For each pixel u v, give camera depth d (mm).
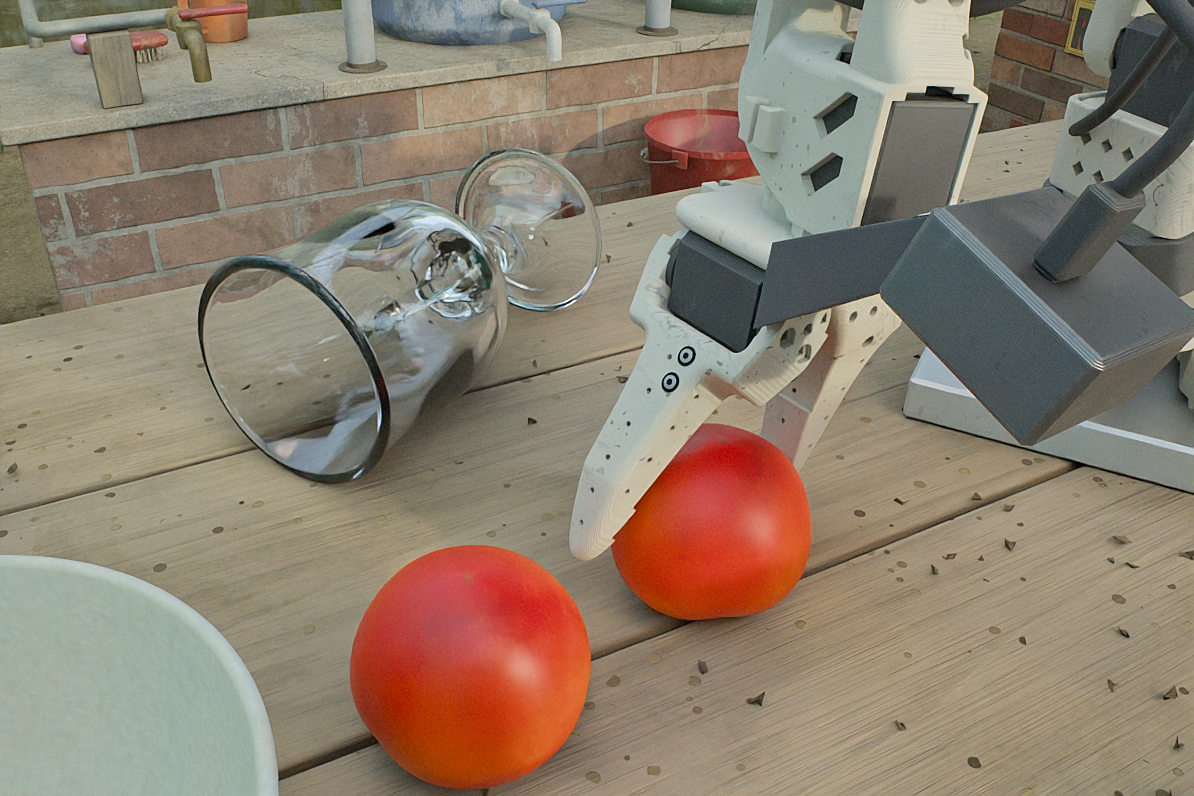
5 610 202
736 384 252
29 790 210
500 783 235
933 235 190
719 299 260
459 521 330
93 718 208
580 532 273
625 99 1968
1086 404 185
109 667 204
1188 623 295
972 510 345
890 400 394
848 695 272
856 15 2135
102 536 321
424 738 224
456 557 242
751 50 265
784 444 312
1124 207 172
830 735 261
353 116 1736
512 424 377
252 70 1733
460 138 1847
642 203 554
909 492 346
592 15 2093
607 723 264
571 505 338
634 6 2168
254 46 1866
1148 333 182
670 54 1955
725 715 266
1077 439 355
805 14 259
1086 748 258
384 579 307
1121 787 248
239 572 309
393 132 1783
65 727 210
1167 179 292
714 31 1994
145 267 1691
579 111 1934
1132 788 248
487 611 228
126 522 327
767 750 257
